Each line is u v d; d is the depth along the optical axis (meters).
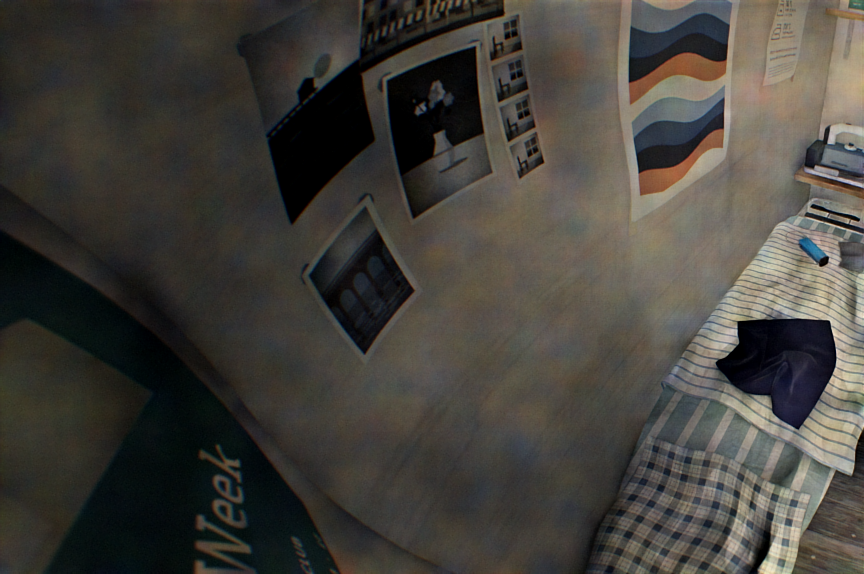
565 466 0.521
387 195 0.174
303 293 0.103
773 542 0.500
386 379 0.207
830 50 1.132
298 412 0.095
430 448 0.266
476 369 0.321
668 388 0.661
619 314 0.572
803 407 0.670
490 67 0.221
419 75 0.156
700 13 0.461
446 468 0.289
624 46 0.362
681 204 0.647
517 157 0.296
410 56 0.138
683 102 0.529
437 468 0.276
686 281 0.769
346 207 0.135
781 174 1.125
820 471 0.590
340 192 0.124
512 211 0.318
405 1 0.097
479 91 0.223
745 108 0.740
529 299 0.379
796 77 0.943
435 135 0.199
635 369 0.671
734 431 0.621
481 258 0.297
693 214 0.702
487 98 0.236
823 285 0.911
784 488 0.559
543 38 0.260
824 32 1.008
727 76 0.612
